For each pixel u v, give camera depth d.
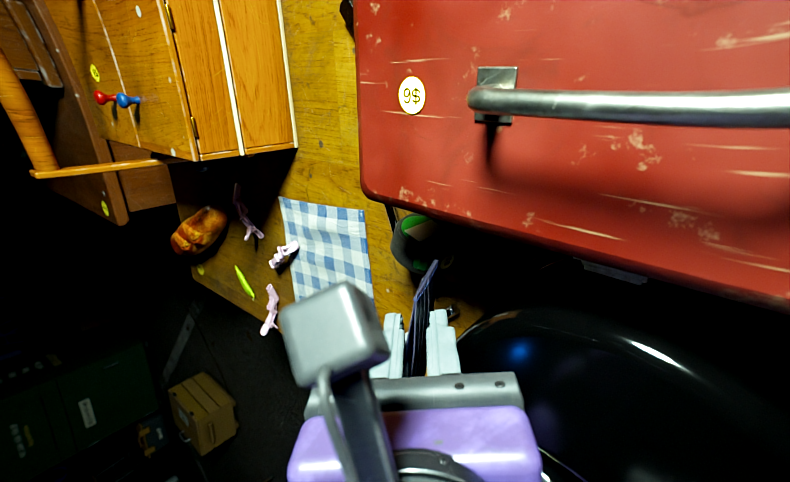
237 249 0.857
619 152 0.206
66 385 4.183
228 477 3.998
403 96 0.281
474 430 0.169
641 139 0.199
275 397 2.826
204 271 1.004
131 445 6.874
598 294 0.298
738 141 0.178
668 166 0.195
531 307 0.304
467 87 0.249
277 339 2.576
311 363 0.118
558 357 0.285
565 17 0.206
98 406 4.415
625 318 0.269
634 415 0.263
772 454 0.226
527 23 0.218
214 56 0.515
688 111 0.150
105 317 5.223
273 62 0.570
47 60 0.930
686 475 0.254
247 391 3.127
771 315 0.291
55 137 1.133
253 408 3.139
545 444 0.313
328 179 0.600
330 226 0.618
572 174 0.223
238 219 0.817
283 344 2.541
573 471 0.305
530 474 0.157
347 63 0.513
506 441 0.163
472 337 0.334
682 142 0.189
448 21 0.246
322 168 0.602
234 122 0.550
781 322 0.288
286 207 0.691
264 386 2.898
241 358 3.033
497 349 0.318
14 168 6.251
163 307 3.918
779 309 0.188
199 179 0.880
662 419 0.252
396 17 0.269
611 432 0.276
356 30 0.295
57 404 4.181
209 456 4.236
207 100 0.519
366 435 0.129
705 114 0.148
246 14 0.532
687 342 0.252
